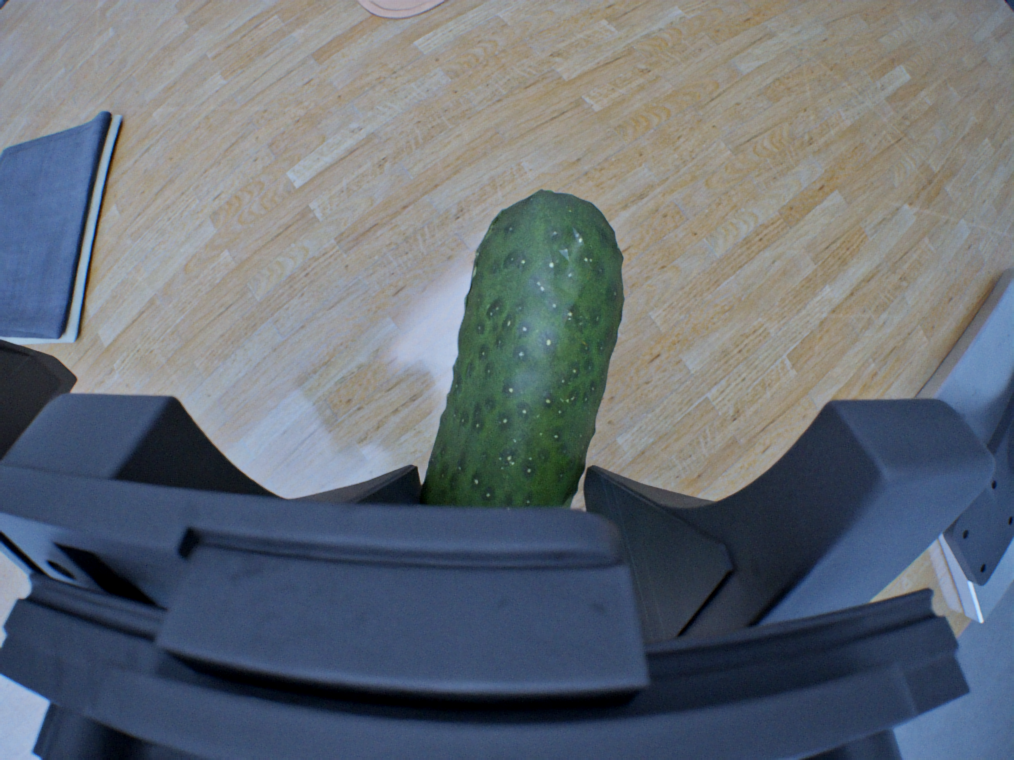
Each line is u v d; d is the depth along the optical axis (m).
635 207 0.226
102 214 0.219
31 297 0.209
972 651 1.078
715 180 0.227
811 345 0.227
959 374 0.211
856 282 0.228
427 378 0.222
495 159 0.225
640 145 0.227
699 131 0.228
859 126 0.231
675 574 0.074
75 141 0.211
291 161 0.223
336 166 0.223
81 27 0.221
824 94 0.231
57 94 0.219
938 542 0.227
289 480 0.220
